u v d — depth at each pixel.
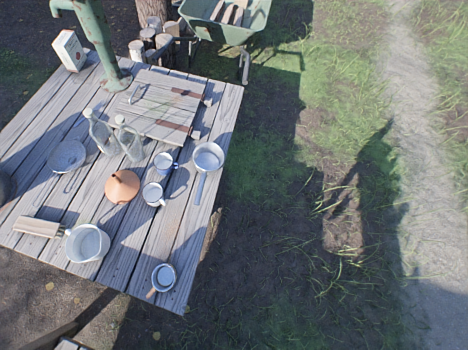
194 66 2.196
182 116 1.151
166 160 1.073
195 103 1.196
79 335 1.167
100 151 1.097
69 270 0.839
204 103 1.232
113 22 2.527
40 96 1.257
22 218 0.890
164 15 2.306
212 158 1.084
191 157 1.087
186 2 1.719
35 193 0.982
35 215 0.939
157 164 1.062
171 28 2.049
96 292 1.261
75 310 1.220
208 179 1.032
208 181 1.027
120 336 1.168
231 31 1.629
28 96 1.964
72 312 1.216
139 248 0.882
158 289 0.726
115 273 0.837
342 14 2.709
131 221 0.932
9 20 2.506
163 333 1.177
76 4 0.887
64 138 1.124
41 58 2.206
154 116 1.147
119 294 1.259
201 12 1.952
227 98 1.280
